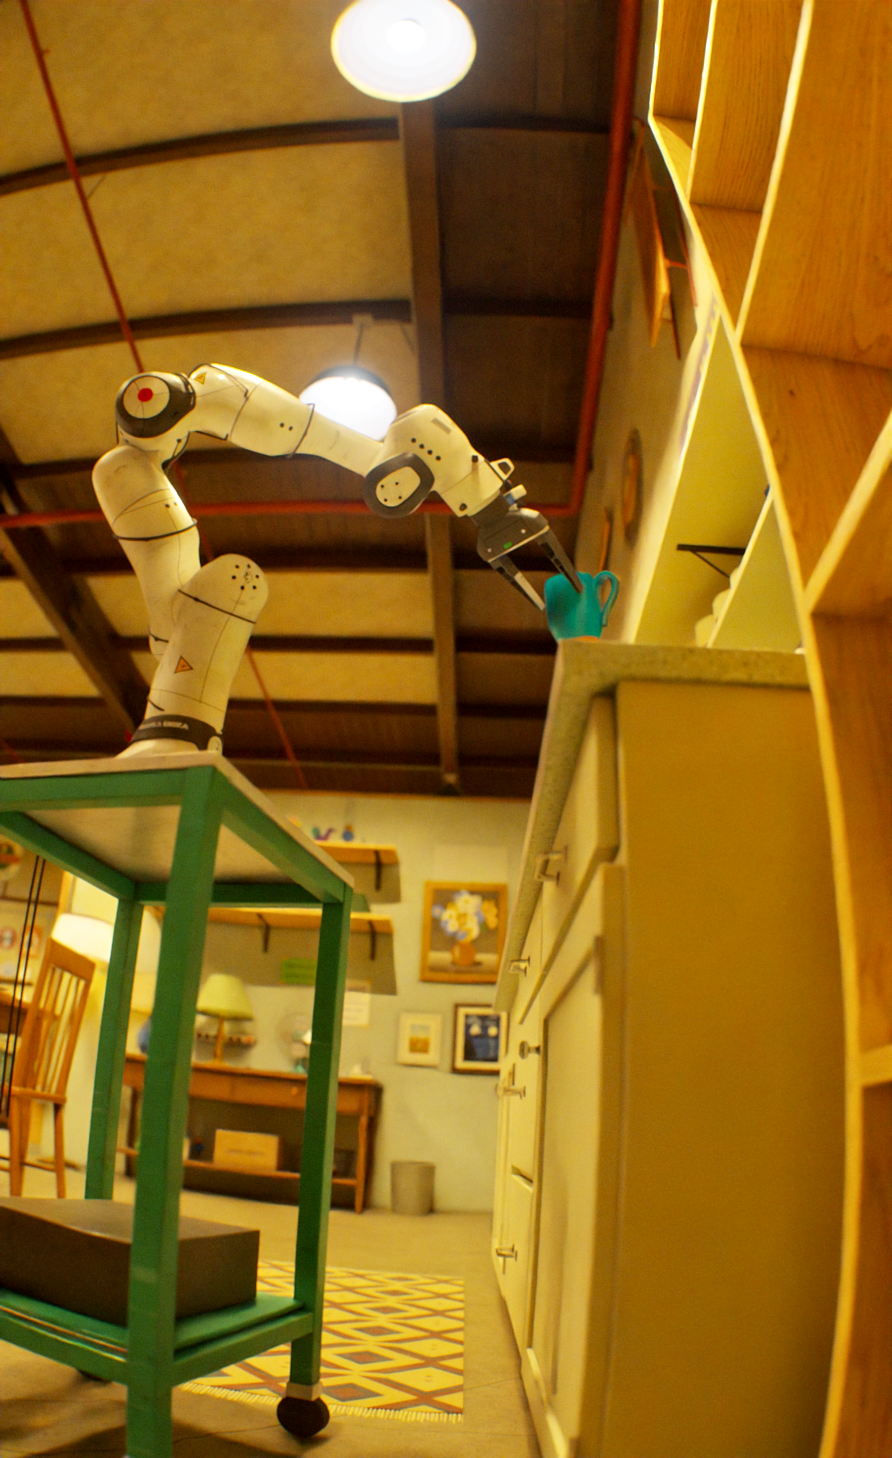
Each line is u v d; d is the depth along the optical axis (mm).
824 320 775
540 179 3711
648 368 3467
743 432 1690
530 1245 1059
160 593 1235
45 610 6619
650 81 2805
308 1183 1041
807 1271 539
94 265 4151
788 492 733
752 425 1668
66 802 916
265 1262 2303
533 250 4141
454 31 2382
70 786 914
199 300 4491
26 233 3878
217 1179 4604
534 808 1065
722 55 750
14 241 3914
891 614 660
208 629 1162
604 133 3304
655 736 744
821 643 662
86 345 4615
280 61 3050
